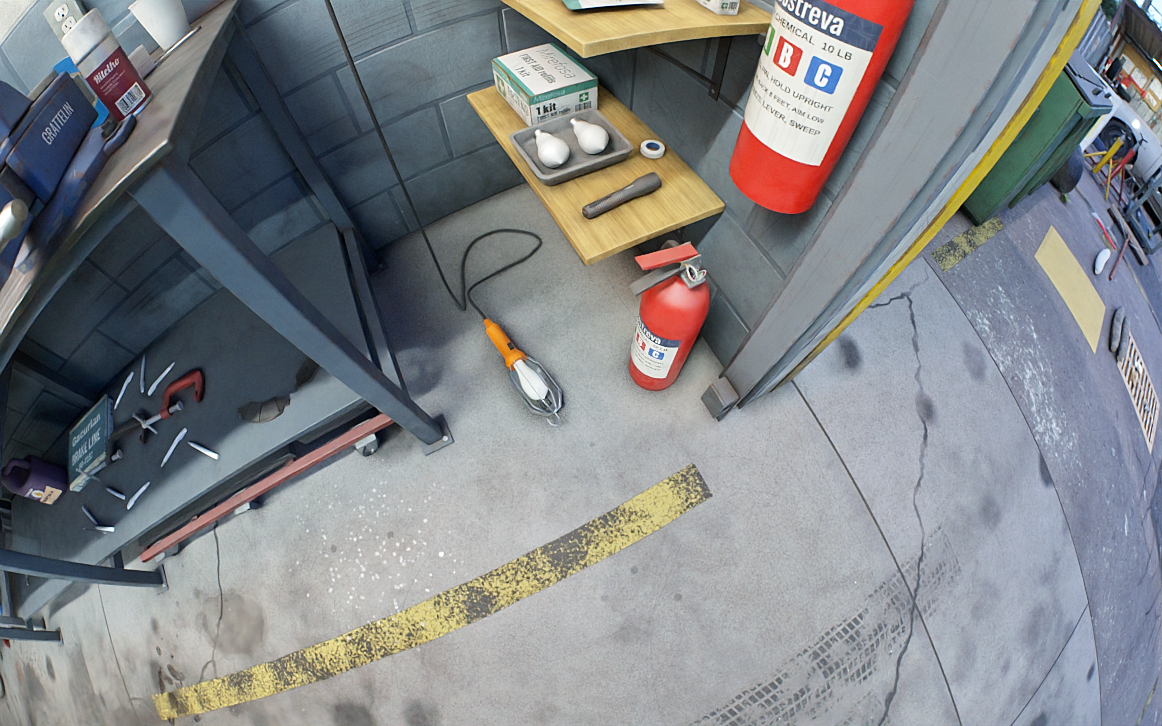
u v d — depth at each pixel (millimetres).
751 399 994
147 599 847
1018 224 1338
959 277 1201
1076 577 779
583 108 829
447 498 987
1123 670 534
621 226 729
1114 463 904
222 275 344
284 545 939
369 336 1140
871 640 827
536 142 769
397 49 730
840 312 628
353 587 909
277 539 944
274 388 855
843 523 939
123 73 185
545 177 730
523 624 885
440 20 715
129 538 714
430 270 1210
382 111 855
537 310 1153
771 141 406
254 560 921
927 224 438
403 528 961
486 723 799
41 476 631
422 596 906
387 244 1252
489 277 1177
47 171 140
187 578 887
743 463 1002
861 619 849
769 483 983
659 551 938
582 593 909
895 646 813
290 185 880
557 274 1192
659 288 734
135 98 217
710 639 862
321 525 960
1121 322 1080
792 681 811
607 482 995
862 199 379
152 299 834
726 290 905
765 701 797
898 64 299
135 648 776
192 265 859
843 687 791
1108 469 900
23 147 100
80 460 746
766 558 921
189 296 925
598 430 1038
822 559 912
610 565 930
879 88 343
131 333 852
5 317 153
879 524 931
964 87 200
